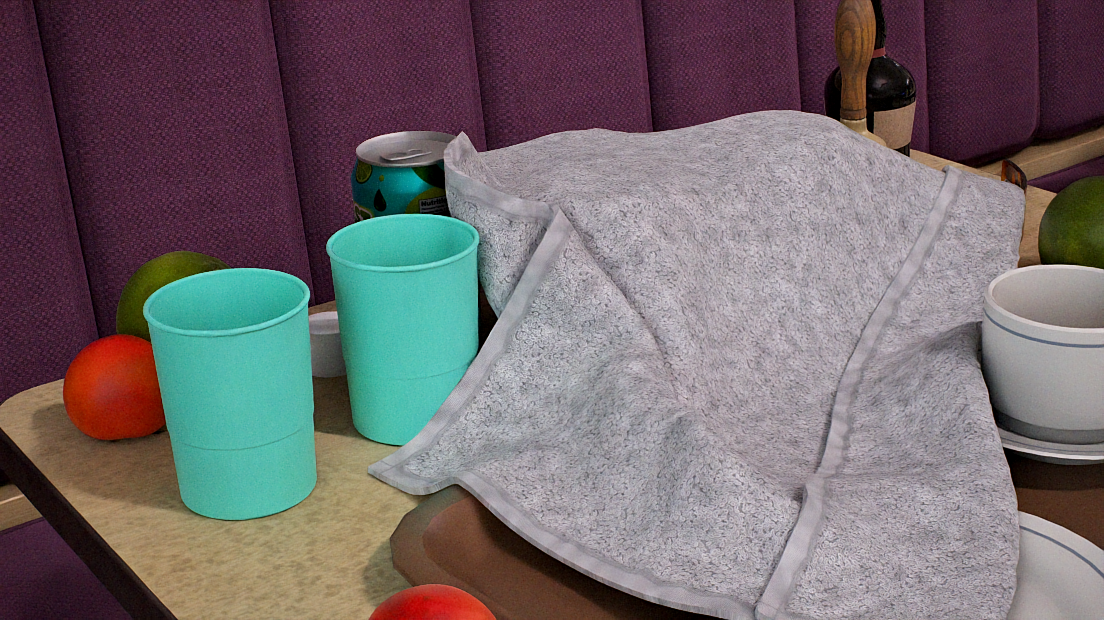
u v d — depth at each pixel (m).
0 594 1.254
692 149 0.937
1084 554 0.679
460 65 1.546
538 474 0.750
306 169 1.484
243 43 1.403
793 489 0.732
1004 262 0.944
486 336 0.950
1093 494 0.754
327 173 1.479
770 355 0.856
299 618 0.692
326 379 0.905
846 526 0.681
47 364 1.355
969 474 0.723
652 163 0.902
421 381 0.814
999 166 2.050
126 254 1.385
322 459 0.820
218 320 0.797
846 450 0.785
